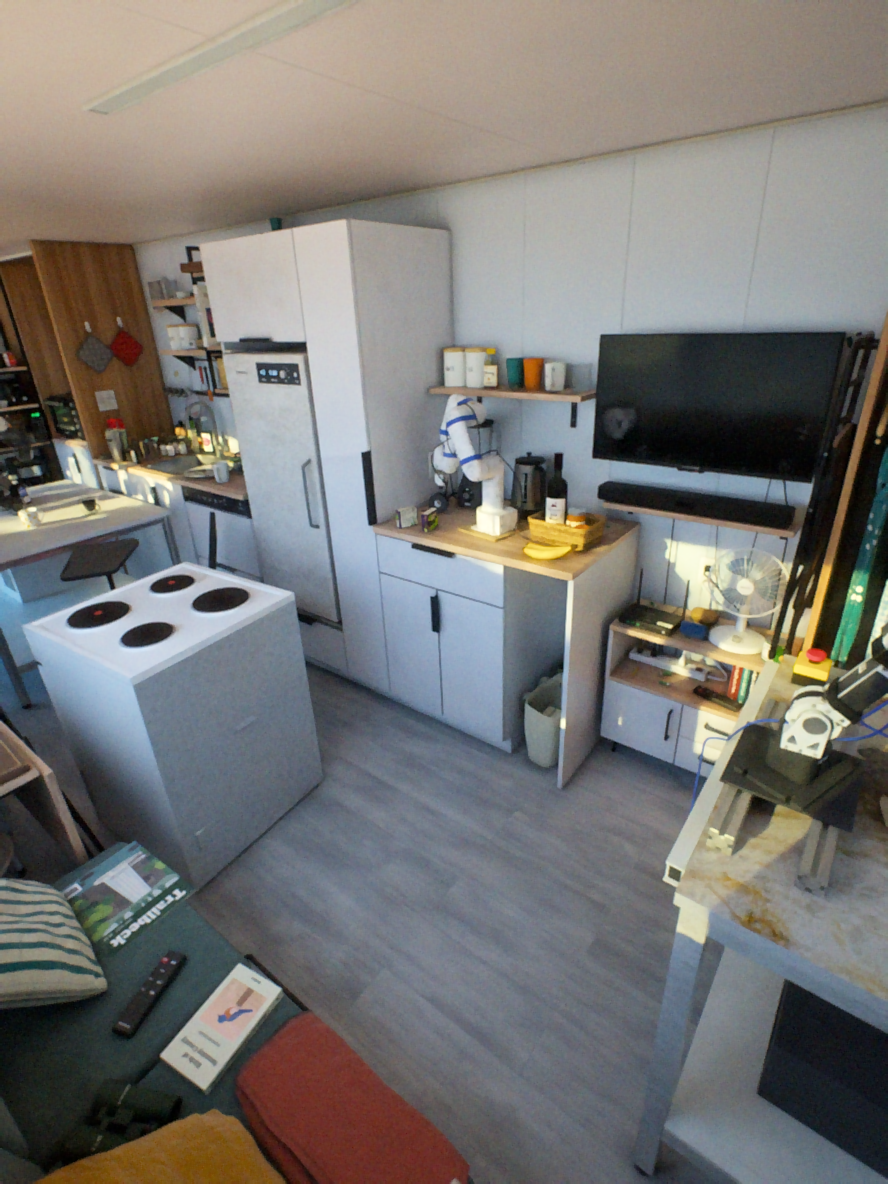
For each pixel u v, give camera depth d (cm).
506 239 225.5
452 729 267.1
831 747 104.7
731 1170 110.9
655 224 193.6
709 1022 133.8
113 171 190.8
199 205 253.2
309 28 101.3
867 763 116.5
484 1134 135.7
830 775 106.4
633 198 194.8
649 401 199.9
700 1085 123.1
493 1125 137.1
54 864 208.2
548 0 95.2
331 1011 160.9
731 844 97.1
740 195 177.4
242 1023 115.0
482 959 172.2
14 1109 105.2
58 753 262.3
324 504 258.9
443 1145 96.9
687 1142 114.9
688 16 102.6
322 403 235.2
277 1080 105.3
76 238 334.5
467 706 247.1
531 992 163.4
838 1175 109.8
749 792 105.2
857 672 98.0
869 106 153.6
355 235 201.5
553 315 224.9
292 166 193.9
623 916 182.6
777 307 181.7
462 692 245.8
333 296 212.1
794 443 178.5
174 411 411.6
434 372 249.8
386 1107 101.6
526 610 231.3
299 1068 107.1
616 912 183.9
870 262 165.1
